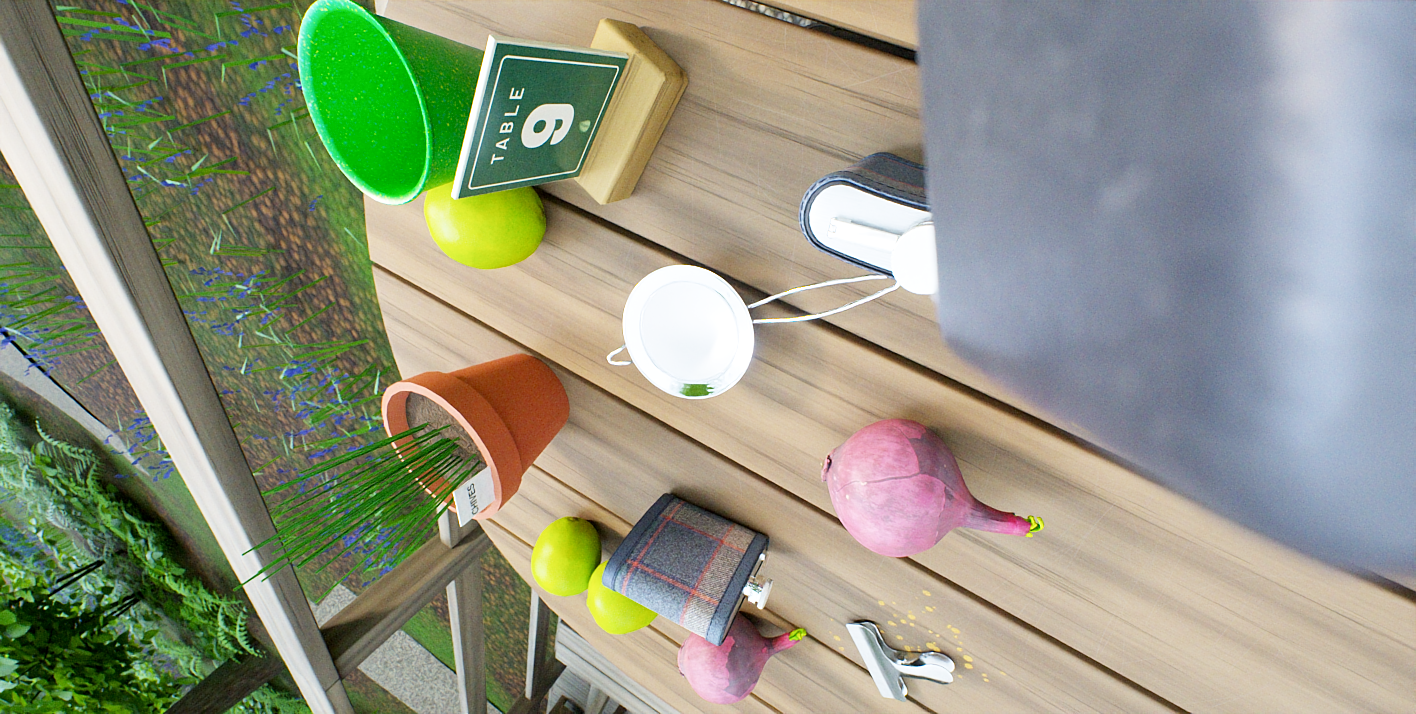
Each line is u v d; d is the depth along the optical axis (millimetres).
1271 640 262
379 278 465
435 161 236
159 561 6177
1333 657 253
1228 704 288
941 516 249
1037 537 294
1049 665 331
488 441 334
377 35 243
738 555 362
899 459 250
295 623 859
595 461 446
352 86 256
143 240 474
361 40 243
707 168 281
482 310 421
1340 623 244
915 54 281
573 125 246
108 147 429
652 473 419
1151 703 310
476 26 304
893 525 248
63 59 388
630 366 375
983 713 377
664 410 380
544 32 287
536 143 234
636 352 316
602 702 1851
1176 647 287
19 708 5237
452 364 476
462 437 356
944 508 248
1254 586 254
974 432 282
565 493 490
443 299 437
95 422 4452
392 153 274
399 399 367
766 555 378
